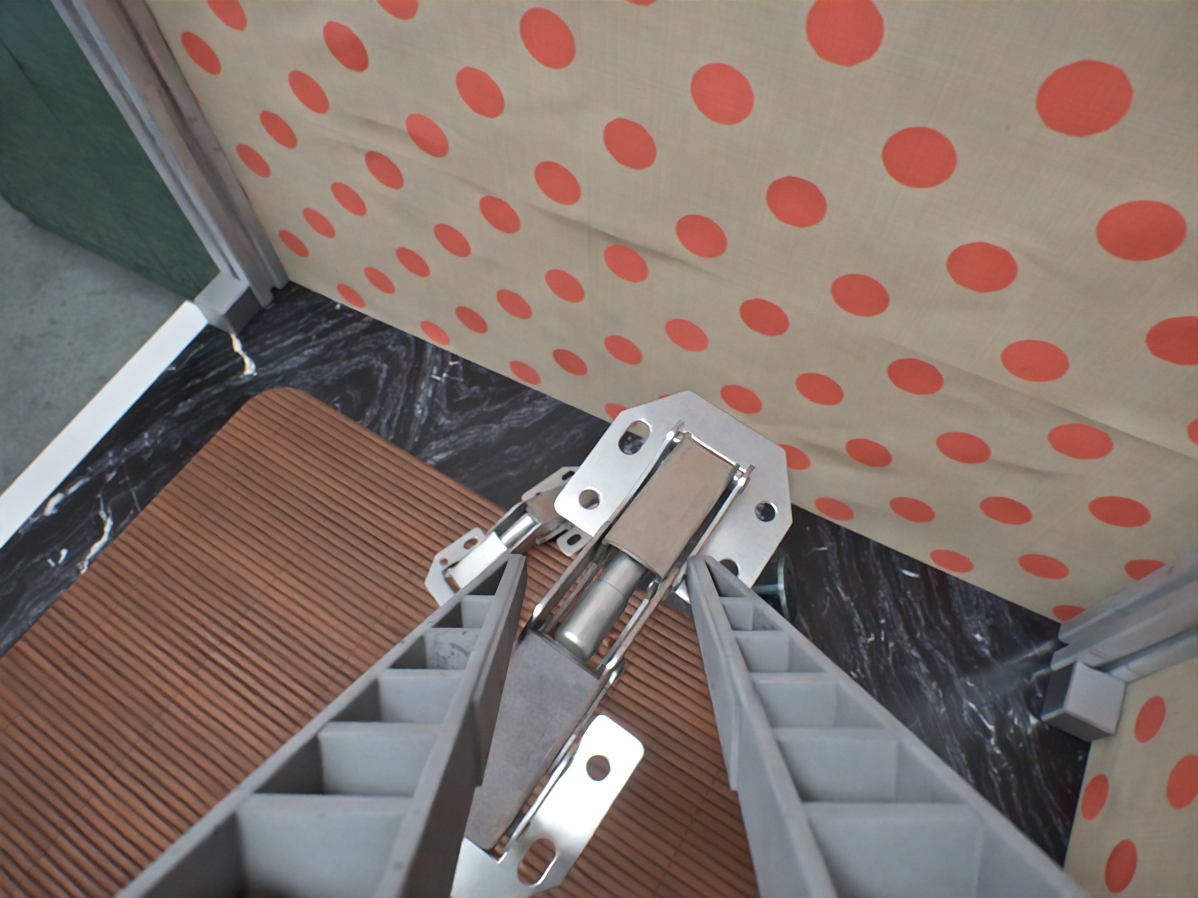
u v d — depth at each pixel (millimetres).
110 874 399
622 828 405
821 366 375
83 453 525
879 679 442
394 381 544
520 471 509
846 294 330
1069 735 425
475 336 519
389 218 454
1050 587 430
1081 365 300
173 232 1261
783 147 287
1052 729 427
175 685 444
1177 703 363
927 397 356
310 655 451
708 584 158
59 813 413
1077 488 356
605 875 395
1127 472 333
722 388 430
